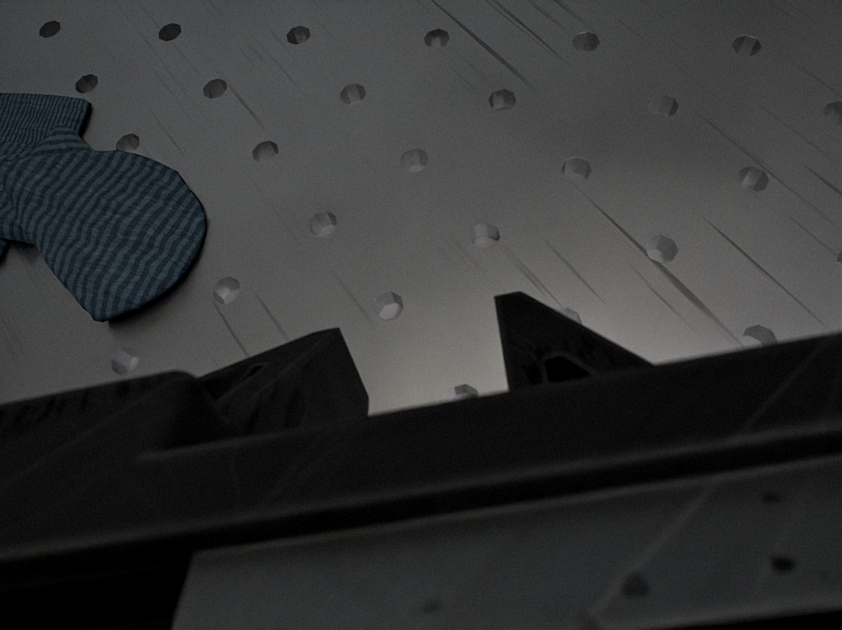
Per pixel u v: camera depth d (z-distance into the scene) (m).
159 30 0.336
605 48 0.297
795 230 0.252
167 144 0.306
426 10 0.319
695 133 0.274
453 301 0.258
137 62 0.329
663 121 0.278
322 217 0.285
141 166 0.284
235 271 0.275
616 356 0.077
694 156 0.270
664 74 0.287
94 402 0.051
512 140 0.284
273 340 0.261
